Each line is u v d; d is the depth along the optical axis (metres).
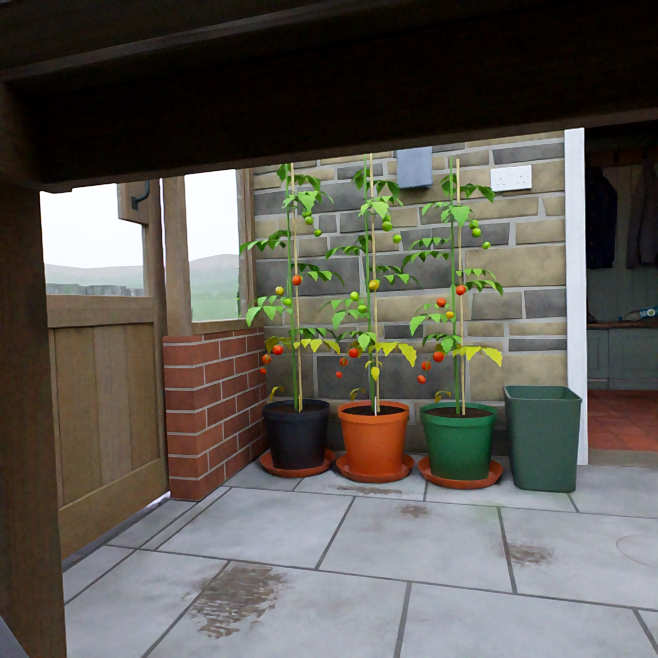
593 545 1.198
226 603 1.009
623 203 3.454
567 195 1.744
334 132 0.278
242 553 1.216
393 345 1.630
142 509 1.511
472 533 1.282
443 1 0.240
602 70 0.240
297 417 1.732
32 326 0.346
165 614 0.980
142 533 1.346
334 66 0.276
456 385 1.692
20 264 0.338
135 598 1.039
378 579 1.080
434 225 1.904
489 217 1.845
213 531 1.344
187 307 1.558
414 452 1.969
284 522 1.385
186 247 1.560
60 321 1.189
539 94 0.248
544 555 1.158
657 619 0.915
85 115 0.323
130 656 0.863
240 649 0.872
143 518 1.449
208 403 1.632
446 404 1.834
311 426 1.760
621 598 0.983
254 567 1.148
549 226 1.784
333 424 2.048
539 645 0.856
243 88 0.292
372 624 0.928
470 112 0.258
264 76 0.288
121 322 1.404
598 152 3.463
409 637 0.888
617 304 3.496
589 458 1.843
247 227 2.055
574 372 1.772
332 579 1.086
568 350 1.768
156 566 1.167
